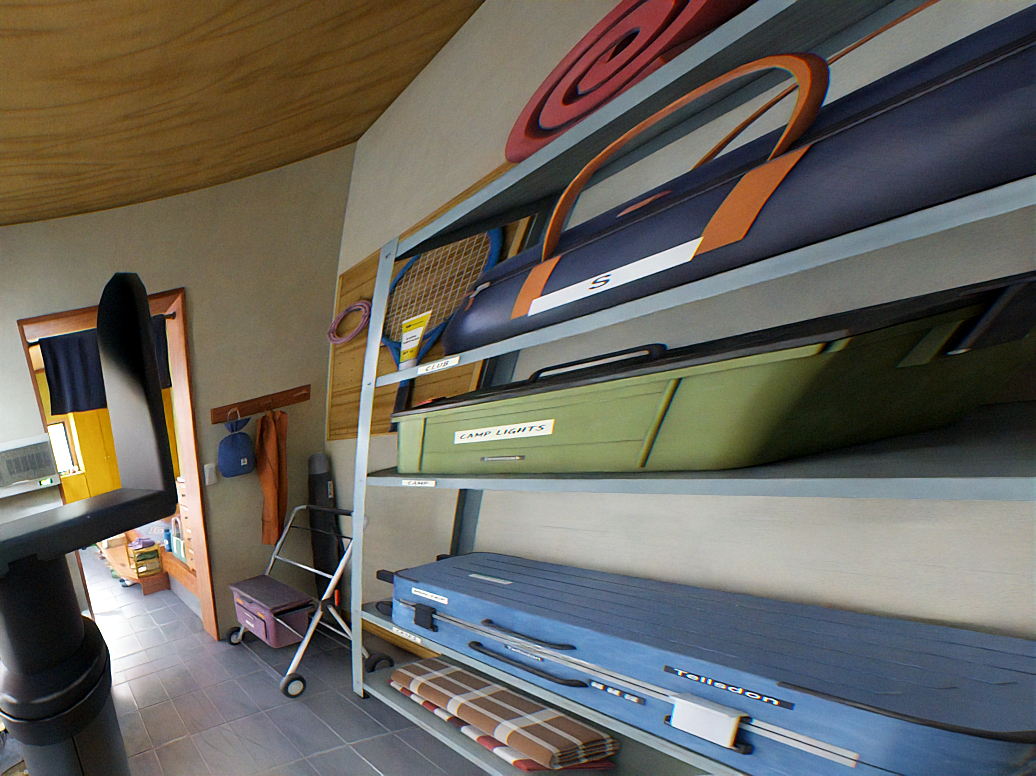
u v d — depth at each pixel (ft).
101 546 11.806
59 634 0.362
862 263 2.599
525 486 2.636
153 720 4.782
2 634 0.355
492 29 3.534
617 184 3.065
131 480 0.465
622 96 2.207
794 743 2.282
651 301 2.171
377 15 3.234
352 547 3.953
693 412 2.225
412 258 3.940
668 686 2.479
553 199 3.249
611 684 2.644
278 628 4.585
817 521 2.813
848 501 2.744
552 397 2.519
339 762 3.853
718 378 2.160
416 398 4.150
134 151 3.442
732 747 2.384
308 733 4.191
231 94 3.276
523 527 3.736
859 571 2.791
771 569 2.954
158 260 4.270
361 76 3.653
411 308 4.045
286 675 4.627
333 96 3.714
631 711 2.630
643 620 2.659
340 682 4.801
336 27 3.165
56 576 0.356
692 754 2.534
